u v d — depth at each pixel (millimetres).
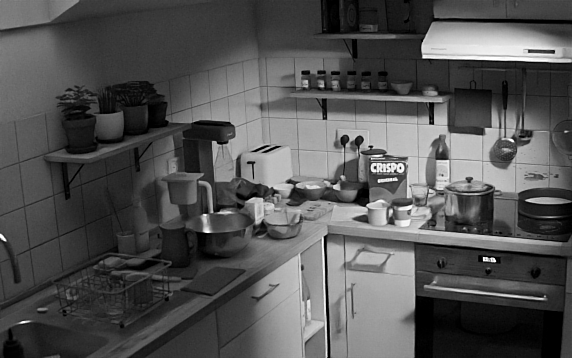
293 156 4270
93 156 2885
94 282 2811
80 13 2991
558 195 3648
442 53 3320
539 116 3670
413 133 3958
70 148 2958
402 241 3450
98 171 3224
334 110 4112
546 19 3256
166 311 2736
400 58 3909
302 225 3567
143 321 2680
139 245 3315
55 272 3042
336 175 4187
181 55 3661
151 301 2841
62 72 3015
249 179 4062
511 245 3222
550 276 3197
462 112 3753
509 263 3263
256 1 4172
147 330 2601
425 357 3520
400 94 3827
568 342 3220
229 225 3370
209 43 3846
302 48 4120
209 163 3649
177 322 2653
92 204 3205
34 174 2918
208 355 2850
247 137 4186
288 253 3269
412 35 3627
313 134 4192
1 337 2609
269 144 4236
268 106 4269
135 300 2659
